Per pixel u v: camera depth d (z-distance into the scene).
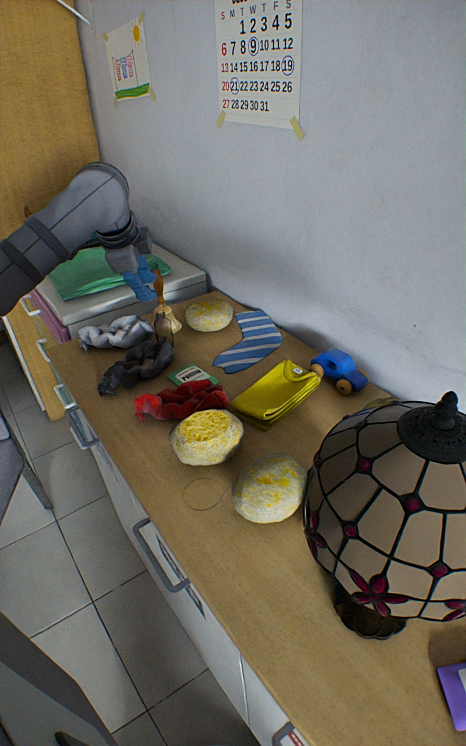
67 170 1.546
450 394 0.288
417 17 0.494
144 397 0.744
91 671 1.160
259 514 0.570
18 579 1.398
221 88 0.875
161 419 0.765
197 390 0.777
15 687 0.134
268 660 0.453
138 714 1.067
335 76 0.642
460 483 0.286
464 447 0.293
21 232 0.534
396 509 0.290
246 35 0.750
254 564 0.550
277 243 0.943
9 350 2.623
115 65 1.218
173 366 0.924
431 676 0.427
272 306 1.058
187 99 0.996
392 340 0.780
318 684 0.430
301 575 0.535
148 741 1.011
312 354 0.942
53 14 1.236
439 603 0.292
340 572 0.329
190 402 0.753
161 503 0.634
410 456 0.301
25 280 0.545
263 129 0.830
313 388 0.834
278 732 0.463
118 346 0.978
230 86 0.850
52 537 1.537
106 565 1.444
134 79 1.160
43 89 1.353
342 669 0.441
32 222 0.535
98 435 0.763
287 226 0.893
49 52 1.299
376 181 0.669
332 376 0.841
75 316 1.070
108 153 1.540
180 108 1.036
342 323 0.873
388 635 0.461
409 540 0.283
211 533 0.590
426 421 0.310
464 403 0.700
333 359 0.819
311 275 0.893
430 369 0.733
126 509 1.073
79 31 1.333
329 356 0.826
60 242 0.550
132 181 1.459
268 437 0.738
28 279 0.548
